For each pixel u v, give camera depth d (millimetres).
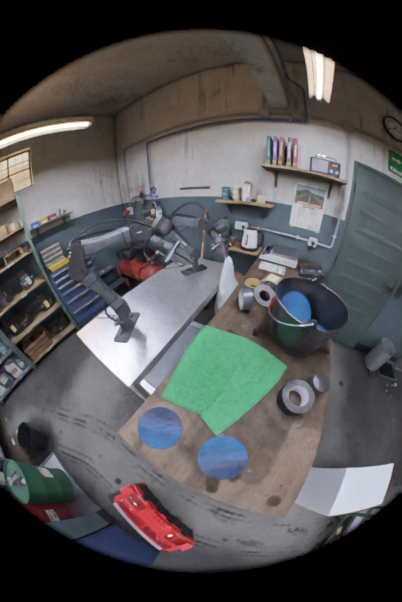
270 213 1306
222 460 308
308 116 495
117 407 1148
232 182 1294
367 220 791
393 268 799
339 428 826
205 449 338
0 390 676
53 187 1120
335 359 1437
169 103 842
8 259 822
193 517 398
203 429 391
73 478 453
